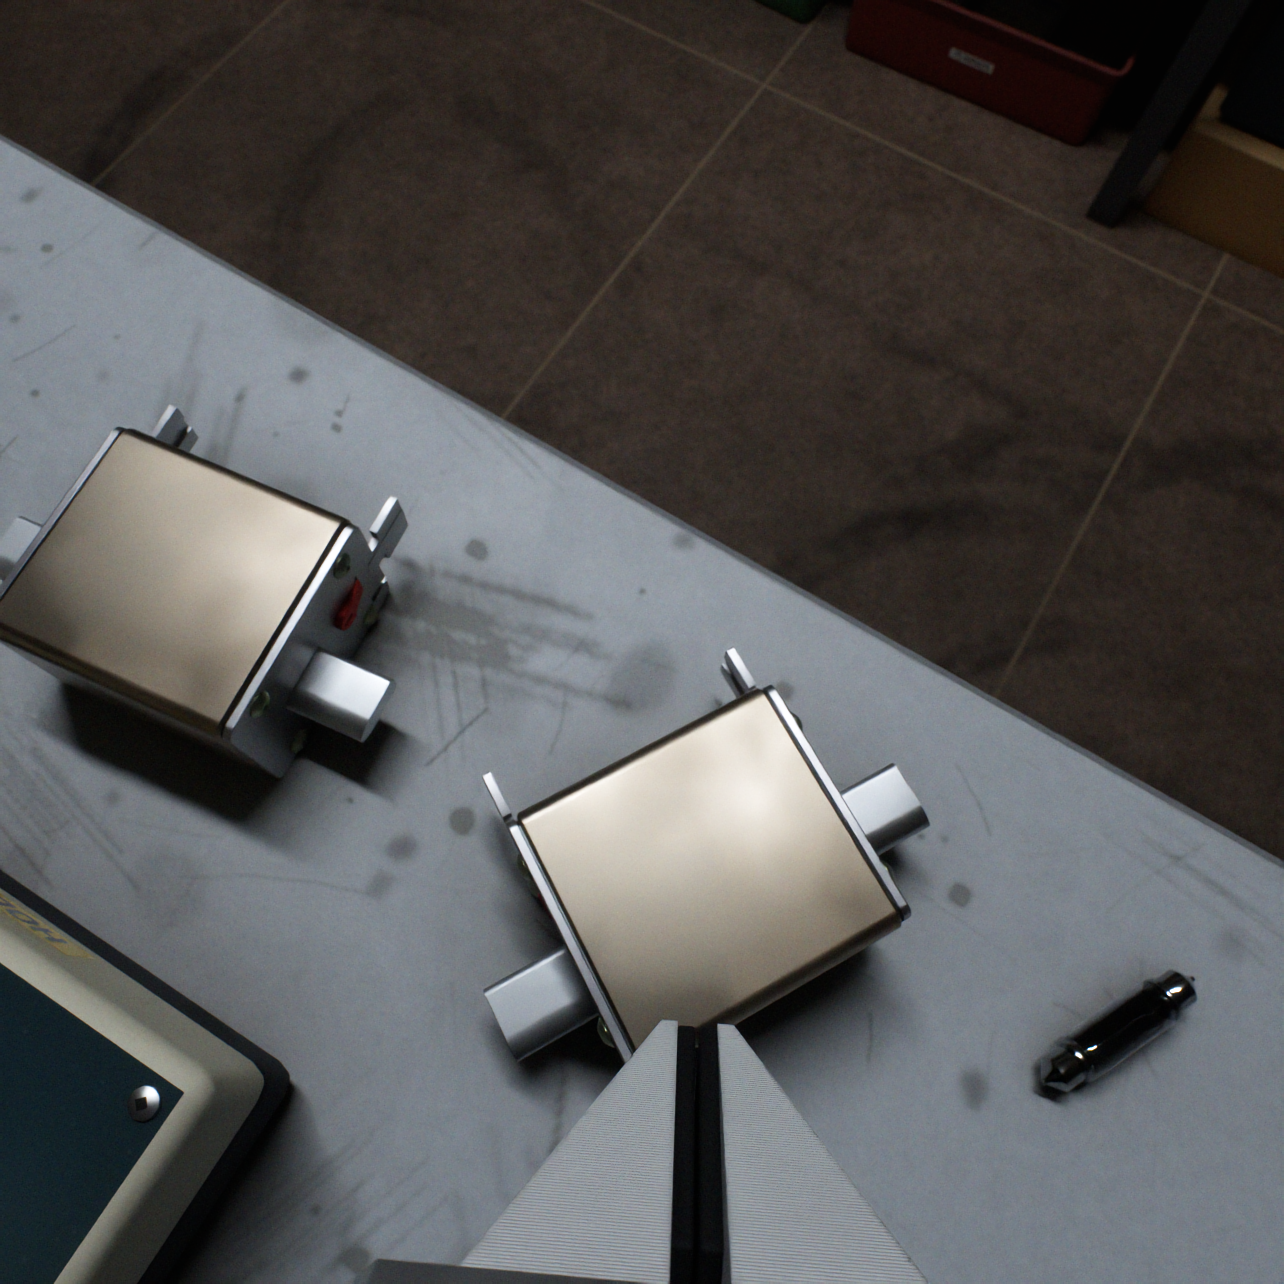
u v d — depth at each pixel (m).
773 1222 0.079
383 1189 0.168
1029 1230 0.168
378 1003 0.179
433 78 1.275
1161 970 0.183
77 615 0.171
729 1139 0.090
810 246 1.195
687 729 0.167
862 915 0.156
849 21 1.272
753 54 1.300
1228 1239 0.168
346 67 1.279
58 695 0.197
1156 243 1.206
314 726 0.196
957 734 0.197
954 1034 0.179
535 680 0.200
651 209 1.209
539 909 0.185
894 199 1.222
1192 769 0.984
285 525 0.178
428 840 0.189
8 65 1.270
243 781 0.192
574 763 0.194
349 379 0.223
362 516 0.211
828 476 1.088
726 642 0.203
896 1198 0.169
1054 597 1.044
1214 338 1.160
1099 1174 0.171
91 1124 0.127
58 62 1.273
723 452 1.096
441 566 0.208
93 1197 0.125
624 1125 0.091
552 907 0.157
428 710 0.197
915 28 1.230
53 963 0.137
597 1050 0.177
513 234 1.193
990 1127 0.173
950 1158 0.172
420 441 0.218
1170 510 1.082
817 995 0.180
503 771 0.193
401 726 0.196
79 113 1.245
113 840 0.187
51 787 0.191
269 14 1.308
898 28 1.242
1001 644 1.025
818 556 1.055
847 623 0.205
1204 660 1.023
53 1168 0.126
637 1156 0.086
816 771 0.165
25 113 1.243
